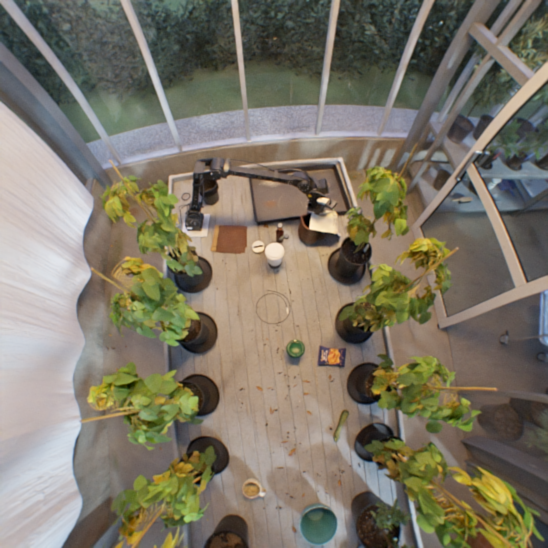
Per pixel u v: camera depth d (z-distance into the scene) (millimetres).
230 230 1600
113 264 2366
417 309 719
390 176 889
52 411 1144
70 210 1628
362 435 1202
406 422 1857
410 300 728
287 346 1285
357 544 994
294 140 2291
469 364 1999
